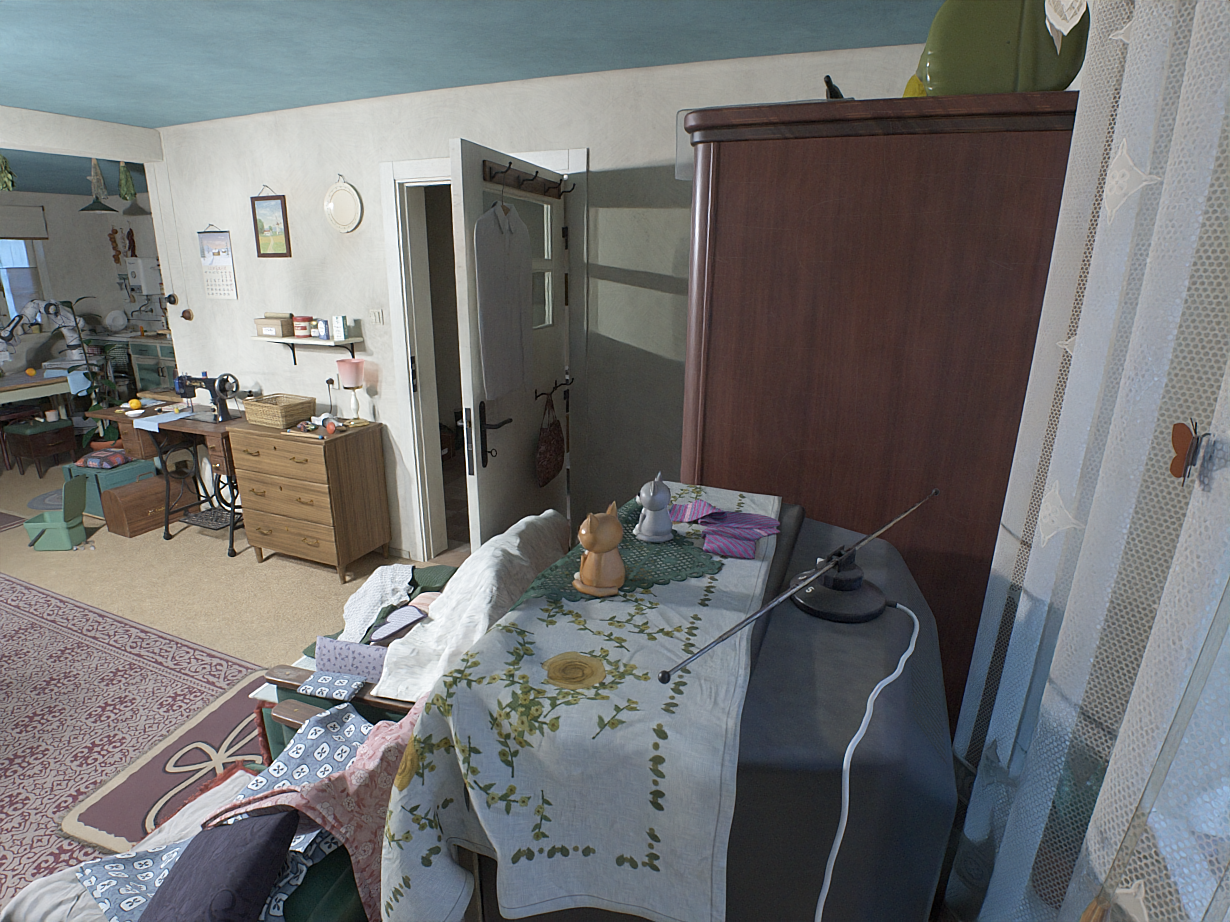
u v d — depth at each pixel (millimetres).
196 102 2988
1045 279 923
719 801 487
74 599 3184
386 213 3142
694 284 1125
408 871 571
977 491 1037
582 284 2859
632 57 2372
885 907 560
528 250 2340
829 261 1029
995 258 941
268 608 3157
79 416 5913
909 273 990
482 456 2266
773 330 1091
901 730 546
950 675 1135
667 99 2526
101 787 2022
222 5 1841
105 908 1031
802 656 641
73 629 2916
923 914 592
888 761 509
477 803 549
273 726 1830
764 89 2387
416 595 2066
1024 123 878
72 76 2491
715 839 498
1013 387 977
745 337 1112
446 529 4131
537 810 550
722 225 1076
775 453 1147
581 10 1920
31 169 4921
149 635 2890
